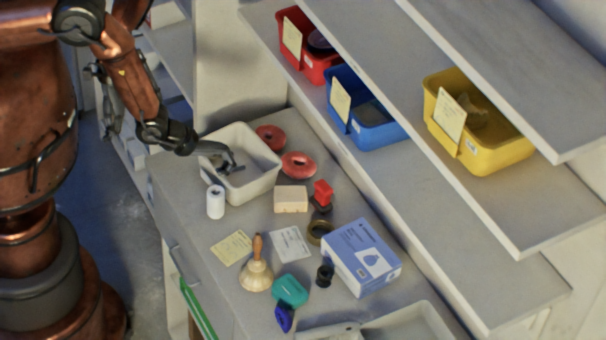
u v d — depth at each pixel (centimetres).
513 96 136.8
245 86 244.9
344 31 180.1
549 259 172.1
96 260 326.4
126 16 196.7
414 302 212.7
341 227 218.7
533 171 157.2
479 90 167.7
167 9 263.0
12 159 196.2
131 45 175.7
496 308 164.1
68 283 245.6
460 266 170.1
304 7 186.1
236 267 216.4
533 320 181.3
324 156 243.0
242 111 251.1
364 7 185.8
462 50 143.4
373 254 213.7
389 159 187.8
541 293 167.0
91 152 362.0
